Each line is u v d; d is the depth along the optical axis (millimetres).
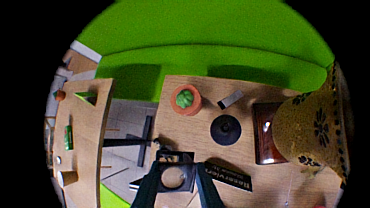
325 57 403
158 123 343
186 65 638
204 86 322
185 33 562
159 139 340
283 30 384
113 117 1293
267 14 335
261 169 282
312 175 240
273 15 329
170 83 343
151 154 343
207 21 458
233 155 298
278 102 260
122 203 691
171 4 372
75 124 443
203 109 319
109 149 1284
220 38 562
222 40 575
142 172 1173
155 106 1028
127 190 1207
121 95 722
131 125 1227
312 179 249
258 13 346
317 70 485
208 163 299
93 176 398
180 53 651
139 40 641
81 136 425
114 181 1252
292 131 138
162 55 675
